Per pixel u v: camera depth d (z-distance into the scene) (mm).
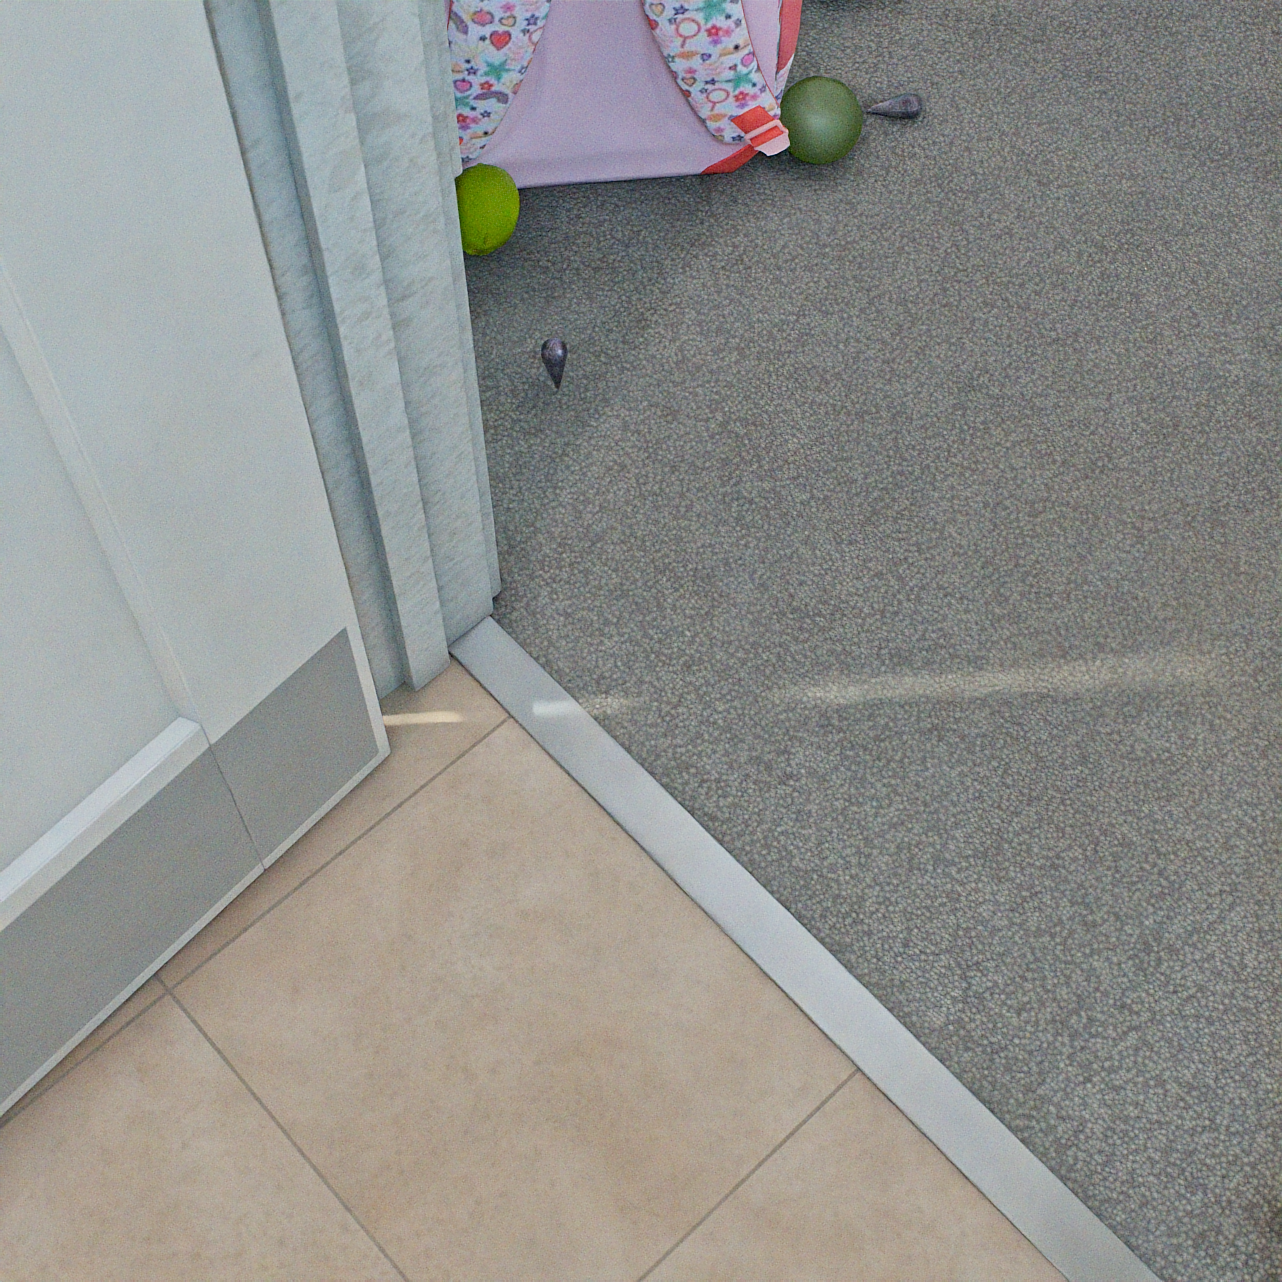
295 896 1232
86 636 927
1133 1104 1166
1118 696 1305
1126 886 1236
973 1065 1178
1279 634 1329
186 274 800
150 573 917
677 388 1433
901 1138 1156
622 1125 1159
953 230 1510
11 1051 1111
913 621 1334
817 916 1226
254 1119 1160
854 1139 1155
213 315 832
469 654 1317
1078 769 1278
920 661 1318
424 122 917
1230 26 1622
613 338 1456
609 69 1419
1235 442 1410
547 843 1250
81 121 700
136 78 708
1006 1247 1124
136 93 713
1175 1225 1131
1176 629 1331
